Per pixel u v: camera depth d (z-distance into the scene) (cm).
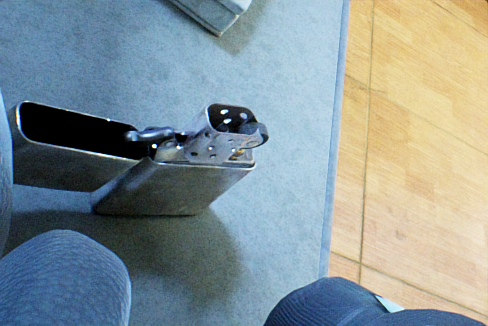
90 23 29.0
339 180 144.7
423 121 172.1
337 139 35.1
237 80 32.6
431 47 189.9
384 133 160.7
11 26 26.7
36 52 26.8
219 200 28.9
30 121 21.7
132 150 23.6
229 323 26.6
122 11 30.3
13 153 20.6
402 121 166.9
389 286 139.5
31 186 22.3
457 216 163.1
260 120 32.4
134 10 30.8
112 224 25.5
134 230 25.9
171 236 26.8
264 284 28.3
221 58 32.7
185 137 24.0
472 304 152.2
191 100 30.4
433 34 193.6
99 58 28.5
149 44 30.4
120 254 25.2
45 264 12.9
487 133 187.3
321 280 14.8
